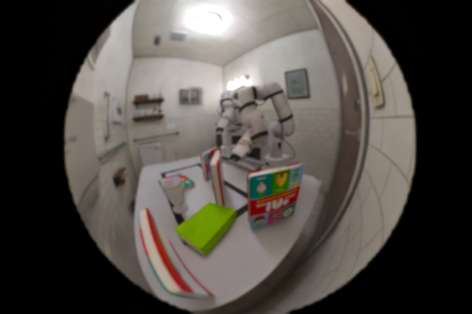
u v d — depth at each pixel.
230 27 1.040
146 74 1.291
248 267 0.143
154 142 1.662
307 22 0.671
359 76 0.155
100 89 0.285
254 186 0.246
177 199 0.320
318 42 0.838
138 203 0.310
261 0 0.460
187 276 0.067
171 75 1.666
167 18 0.513
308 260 0.275
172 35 0.907
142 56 1.071
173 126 1.900
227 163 0.854
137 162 1.425
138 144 1.430
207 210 0.319
